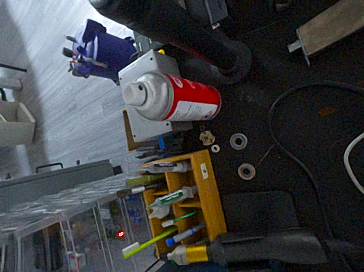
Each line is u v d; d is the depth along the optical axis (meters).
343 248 0.245
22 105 2.870
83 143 2.072
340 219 0.312
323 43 0.278
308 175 0.321
